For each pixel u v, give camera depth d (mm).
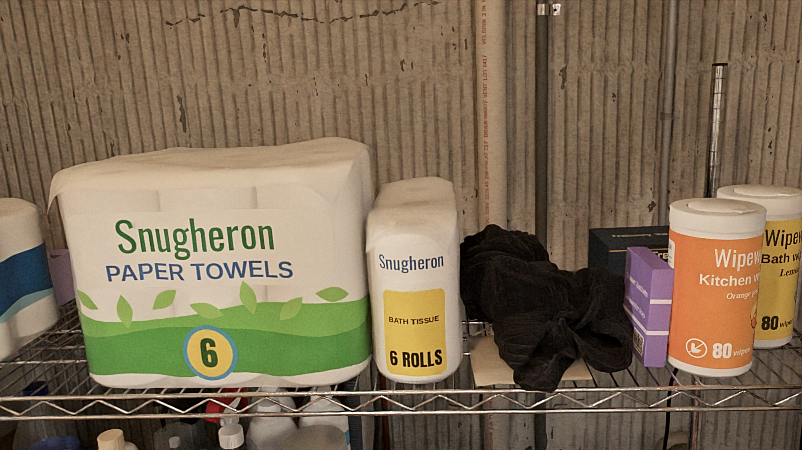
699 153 1355
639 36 1305
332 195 769
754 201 818
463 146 1380
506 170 1345
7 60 1392
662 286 801
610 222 1402
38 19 1367
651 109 1339
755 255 754
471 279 945
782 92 1316
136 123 1410
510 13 1309
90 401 1587
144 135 1415
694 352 789
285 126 1392
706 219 746
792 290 846
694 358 791
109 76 1388
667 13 1292
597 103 1342
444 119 1369
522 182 1392
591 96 1340
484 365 854
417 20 1323
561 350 853
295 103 1379
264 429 1111
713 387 773
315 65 1357
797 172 1353
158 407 1580
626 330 854
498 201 1342
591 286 910
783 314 847
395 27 1329
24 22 1370
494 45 1265
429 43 1332
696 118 1338
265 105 1384
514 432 1540
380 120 1377
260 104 1384
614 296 894
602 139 1360
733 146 1348
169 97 1391
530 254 988
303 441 1062
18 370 1564
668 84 1305
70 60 1384
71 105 1408
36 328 1035
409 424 1551
